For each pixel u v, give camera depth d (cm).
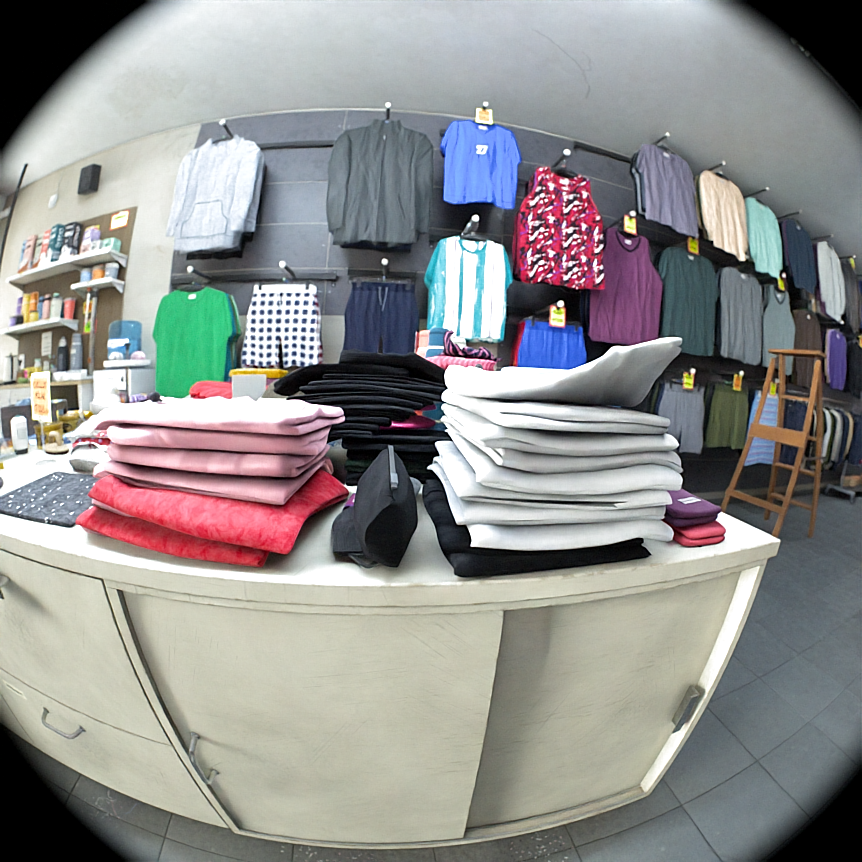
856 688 64.8
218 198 167.1
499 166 185.9
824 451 249.3
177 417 35.5
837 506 270.9
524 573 38.9
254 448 38.8
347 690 38.5
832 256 220.4
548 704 46.4
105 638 32.3
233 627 35.2
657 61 117.6
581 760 51.2
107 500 32.4
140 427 36.3
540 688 45.5
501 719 45.7
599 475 38.8
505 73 157.0
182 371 187.1
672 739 54.1
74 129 119.4
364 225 176.7
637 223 236.2
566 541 37.8
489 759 47.4
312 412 42.2
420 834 47.3
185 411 35.9
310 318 194.5
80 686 32.6
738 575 48.3
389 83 170.0
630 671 47.9
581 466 39.0
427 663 39.2
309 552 40.5
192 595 33.2
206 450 38.9
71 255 164.7
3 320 168.3
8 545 27.6
